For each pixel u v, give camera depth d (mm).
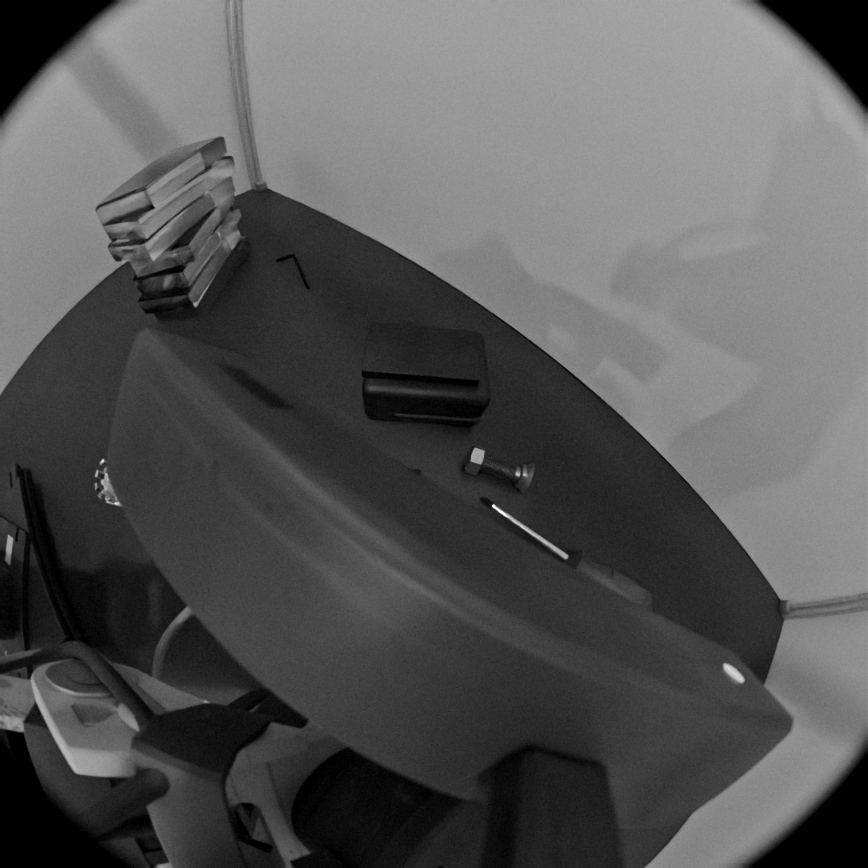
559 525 249
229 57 171
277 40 151
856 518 109
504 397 295
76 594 137
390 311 320
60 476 176
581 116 130
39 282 176
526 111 150
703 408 225
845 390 97
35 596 94
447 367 228
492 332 329
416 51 138
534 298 289
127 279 299
